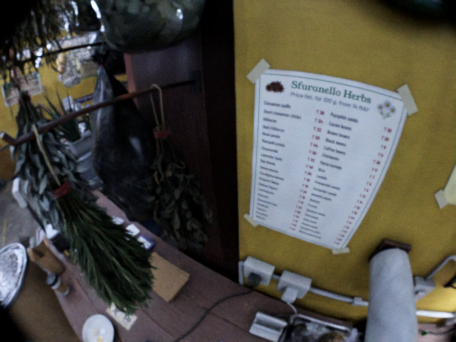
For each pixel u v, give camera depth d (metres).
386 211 0.231
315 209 0.300
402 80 0.142
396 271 0.189
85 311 0.408
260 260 0.472
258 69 0.230
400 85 0.147
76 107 2.650
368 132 0.197
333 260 0.339
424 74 0.120
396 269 0.192
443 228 0.174
